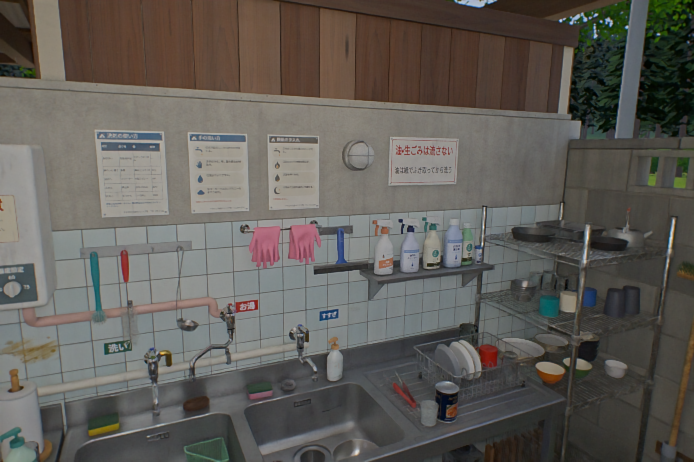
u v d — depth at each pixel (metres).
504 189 2.280
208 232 1.690
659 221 2.018
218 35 1.684
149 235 1.604
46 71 1.478
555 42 2.366
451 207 2.156
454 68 2.150
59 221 1.481
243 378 1.829
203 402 1.699
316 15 1.827
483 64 2.218
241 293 1.785
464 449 2.171
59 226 1.483
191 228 1.661
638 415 2.163
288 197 1.791
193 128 1.608
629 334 2.178
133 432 1.566
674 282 1.978
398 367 2.067
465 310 2.304
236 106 1.657
